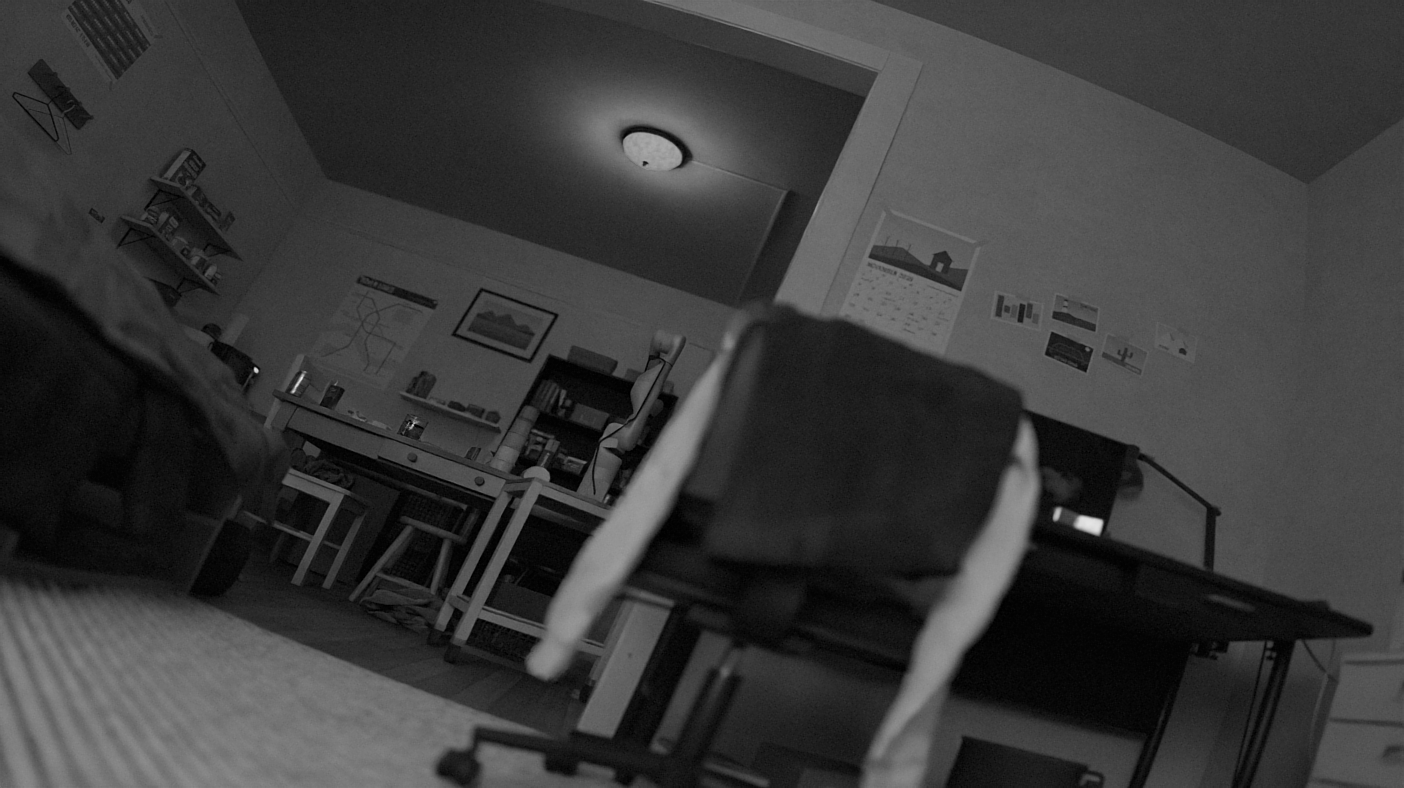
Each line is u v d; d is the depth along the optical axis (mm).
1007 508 1024
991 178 2507
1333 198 2536
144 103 3479
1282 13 2072
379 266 5480
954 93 2602
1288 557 2132
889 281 2338
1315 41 2111
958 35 2697
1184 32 2322
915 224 2412
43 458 965
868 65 2578
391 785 909
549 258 5647
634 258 5418
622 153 4216
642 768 1083
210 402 1385
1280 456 2340
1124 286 2448
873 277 2337
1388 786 1038
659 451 1088
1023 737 1986
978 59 2670
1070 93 2680
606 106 3841
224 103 4098
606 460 2831
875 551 978
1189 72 2478
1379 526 1818
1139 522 2211
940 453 1027
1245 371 2417
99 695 757
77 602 1118
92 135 3242
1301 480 2223
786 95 3372
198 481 1765
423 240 5577
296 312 5307
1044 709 1920
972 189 2483
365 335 5316
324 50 3982
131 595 1387
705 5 2580
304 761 863
